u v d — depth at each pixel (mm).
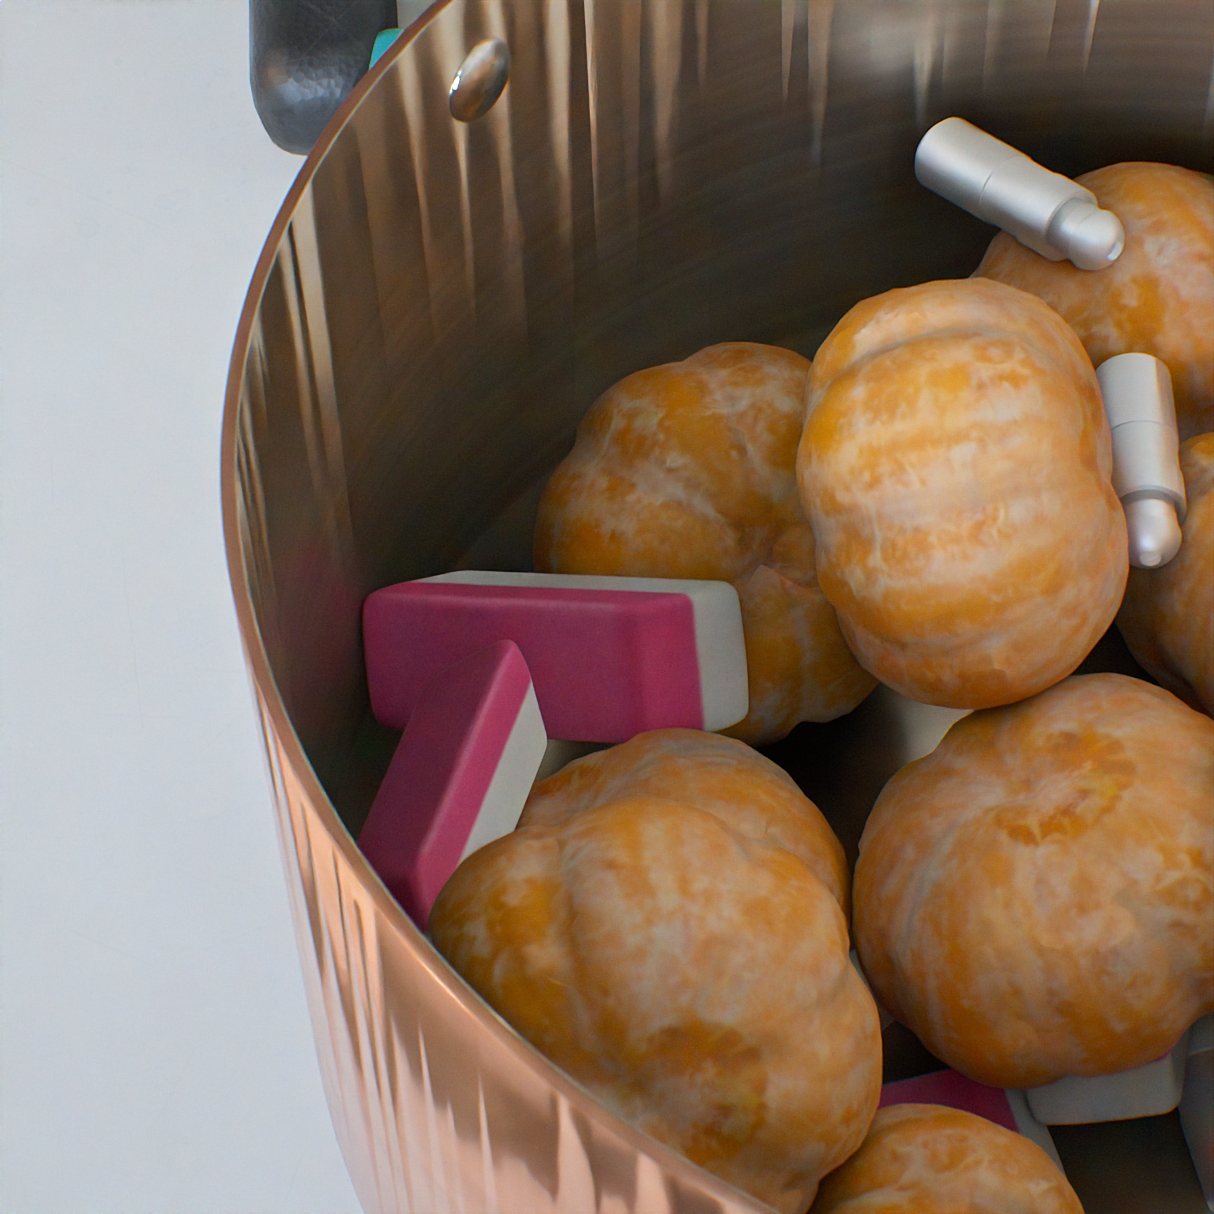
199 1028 464
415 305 441
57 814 487
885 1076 455
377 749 482
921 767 434
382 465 451
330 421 424
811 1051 376
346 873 333
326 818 335
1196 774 416
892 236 510
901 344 420
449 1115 348
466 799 426
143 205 564
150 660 504
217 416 534
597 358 495
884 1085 442
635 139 464
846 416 415
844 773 487
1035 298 438
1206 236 472
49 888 479
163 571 515
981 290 428
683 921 373
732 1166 376
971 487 409
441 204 434
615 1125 313
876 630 420
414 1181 379
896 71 481
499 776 431
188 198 565
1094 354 471
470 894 384
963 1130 389
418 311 442
